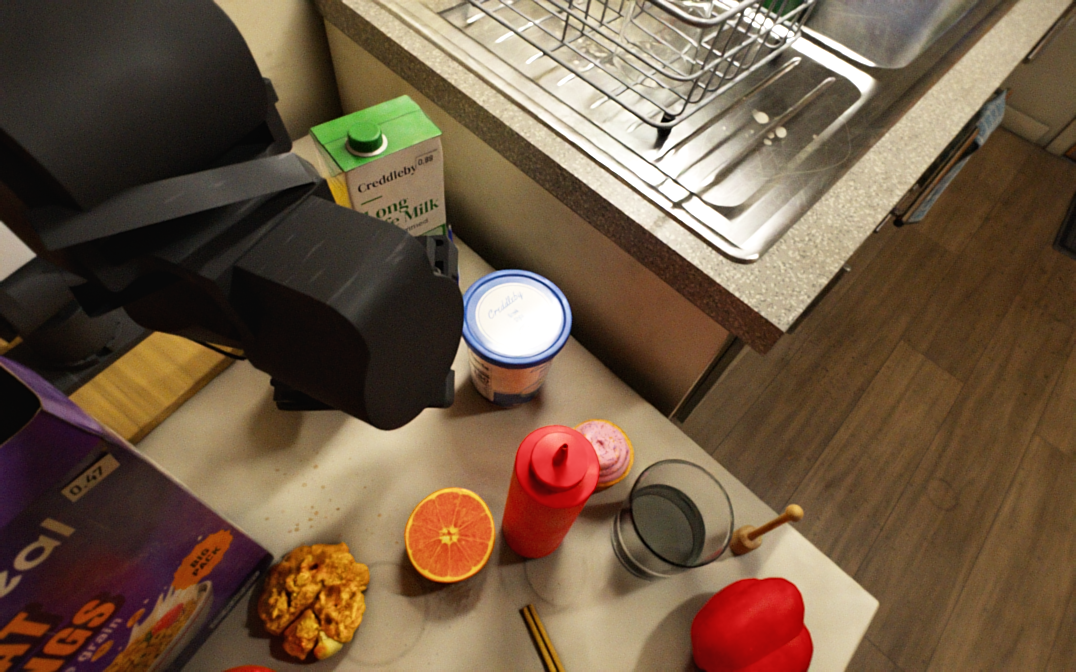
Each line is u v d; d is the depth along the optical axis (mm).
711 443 1374
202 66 164
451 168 643
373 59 627
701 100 536
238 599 441
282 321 183
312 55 691
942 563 1281
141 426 495
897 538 1300
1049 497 1400
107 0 151
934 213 1922
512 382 501
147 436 506
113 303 183
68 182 143
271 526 478
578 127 534
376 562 472
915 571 1264
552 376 584
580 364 596
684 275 477
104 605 301
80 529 259
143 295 187
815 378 1509
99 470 250
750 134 568
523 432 548
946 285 1748
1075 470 1449
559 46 572
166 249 175
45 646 277
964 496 1375
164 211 159
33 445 221
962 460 1427
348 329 166
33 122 136
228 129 180
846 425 1443
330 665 430
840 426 1440
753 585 441
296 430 524
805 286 463
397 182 485
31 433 219
